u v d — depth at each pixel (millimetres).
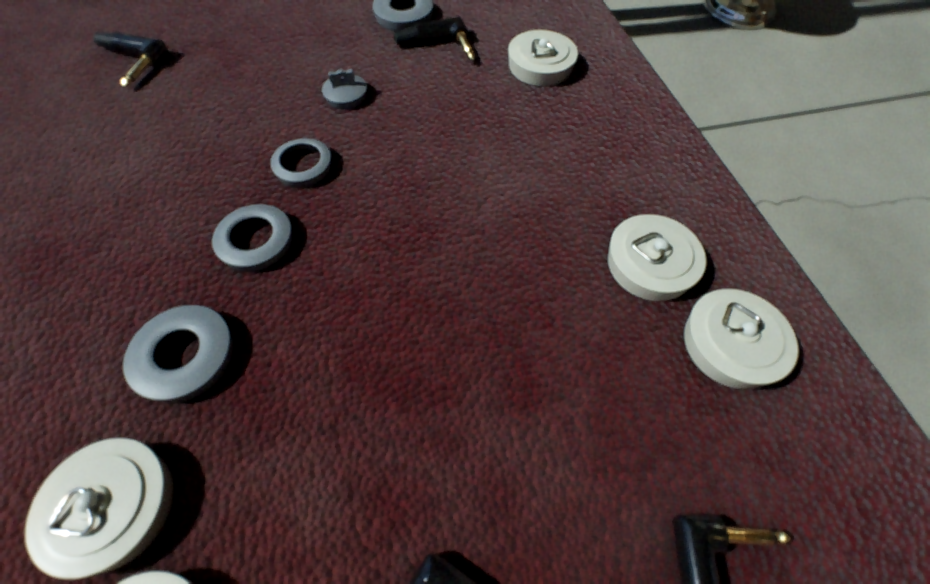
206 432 240
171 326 258
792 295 287
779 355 249
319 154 342
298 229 307
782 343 253
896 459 239
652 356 265
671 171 338
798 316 280
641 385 257
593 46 413
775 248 305
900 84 778
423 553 215
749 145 699
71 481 213
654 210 319
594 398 252
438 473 232
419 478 231
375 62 397
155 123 356
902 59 812
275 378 256
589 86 385
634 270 277
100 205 315
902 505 228
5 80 378
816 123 726
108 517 205
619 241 288
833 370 263
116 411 245
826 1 903
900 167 681
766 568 213
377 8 419
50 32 412
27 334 266
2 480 227
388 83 383
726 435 244
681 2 894
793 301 285
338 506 224
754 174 669
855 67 799
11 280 284
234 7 436
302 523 220
